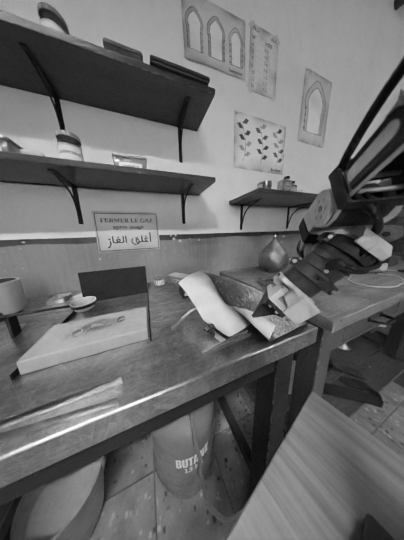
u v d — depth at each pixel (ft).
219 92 2.361
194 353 0.913
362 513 0.482
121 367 0.834
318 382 1.507
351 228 0.747
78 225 2.015
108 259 2.227
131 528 1.681
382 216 0.567
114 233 2.181
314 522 0.470
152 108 1.894
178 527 1.676
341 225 0.641
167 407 0.720
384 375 2.756
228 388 1.037
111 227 2.152
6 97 1.577
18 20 1.122
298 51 2.736
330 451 0.620
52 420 0.577
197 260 2.783
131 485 1.980
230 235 2.948
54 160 1.341
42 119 1.704
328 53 2.990
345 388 2.533
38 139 1.723
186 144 2.327
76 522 1.427
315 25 2.763
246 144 2.697
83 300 1.425
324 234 0.690
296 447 0.635
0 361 0.912
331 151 3.558
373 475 0.555
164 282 2.399
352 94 3.456
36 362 0.822
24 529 1.425
